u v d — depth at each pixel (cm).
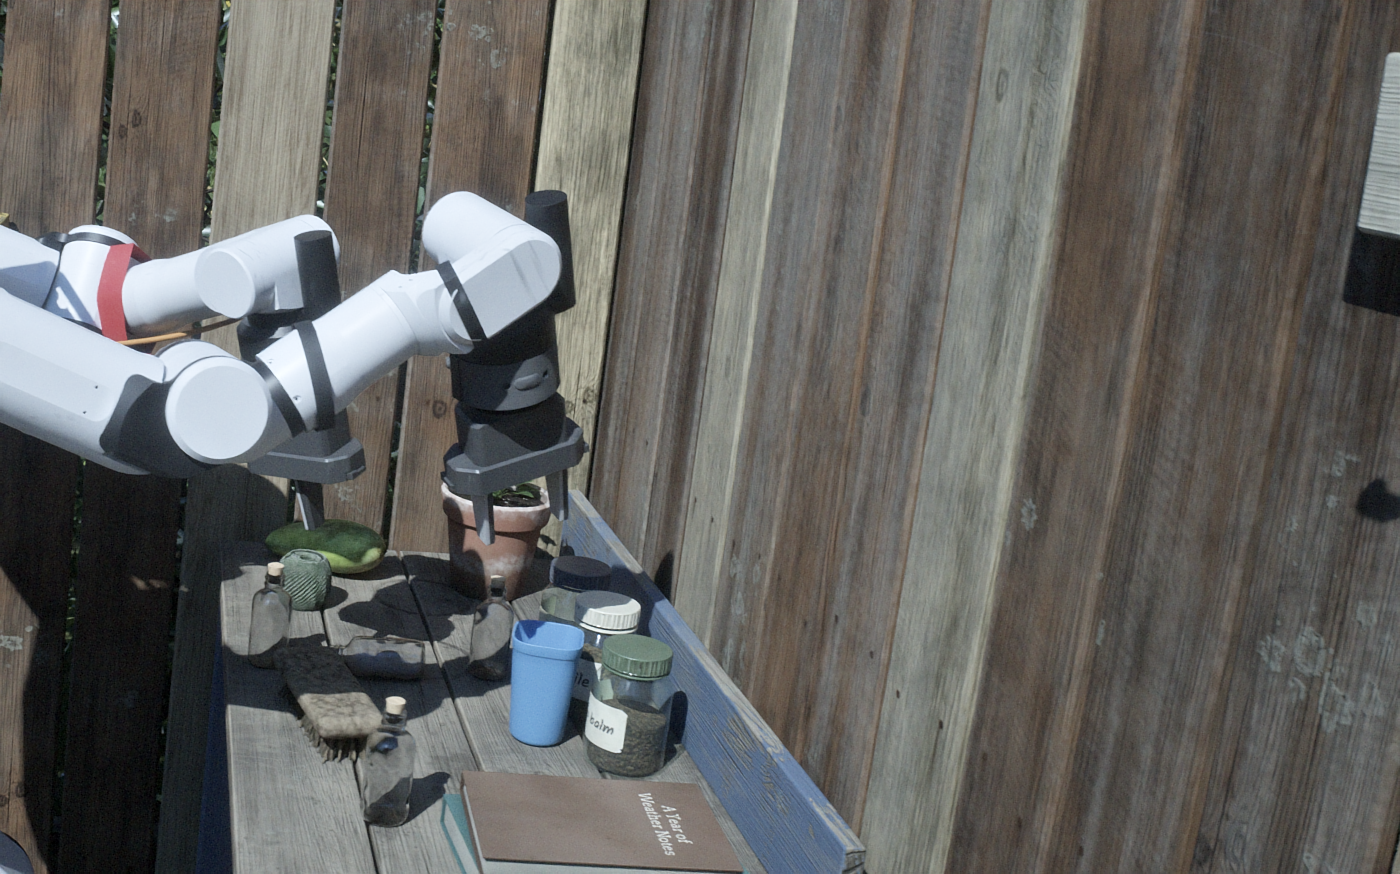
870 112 125.6
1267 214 77.7
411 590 181.8
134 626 193.3
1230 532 78.3
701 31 169.6
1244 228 79.4
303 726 141.5
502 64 187.8
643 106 188.9
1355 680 68.5
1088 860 87.3
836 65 133.6
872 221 123.6
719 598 150.2
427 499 194.6
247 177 186.9
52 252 159.1
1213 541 79.6
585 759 140.1
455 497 176.7
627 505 181.7
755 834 125.4
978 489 104.0
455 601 177.0
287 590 168.9
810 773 125.8
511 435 129.9
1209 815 77.3
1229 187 80.9
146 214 186.3
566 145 190.0
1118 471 89.1
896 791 111.1
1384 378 68.6
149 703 194.9
